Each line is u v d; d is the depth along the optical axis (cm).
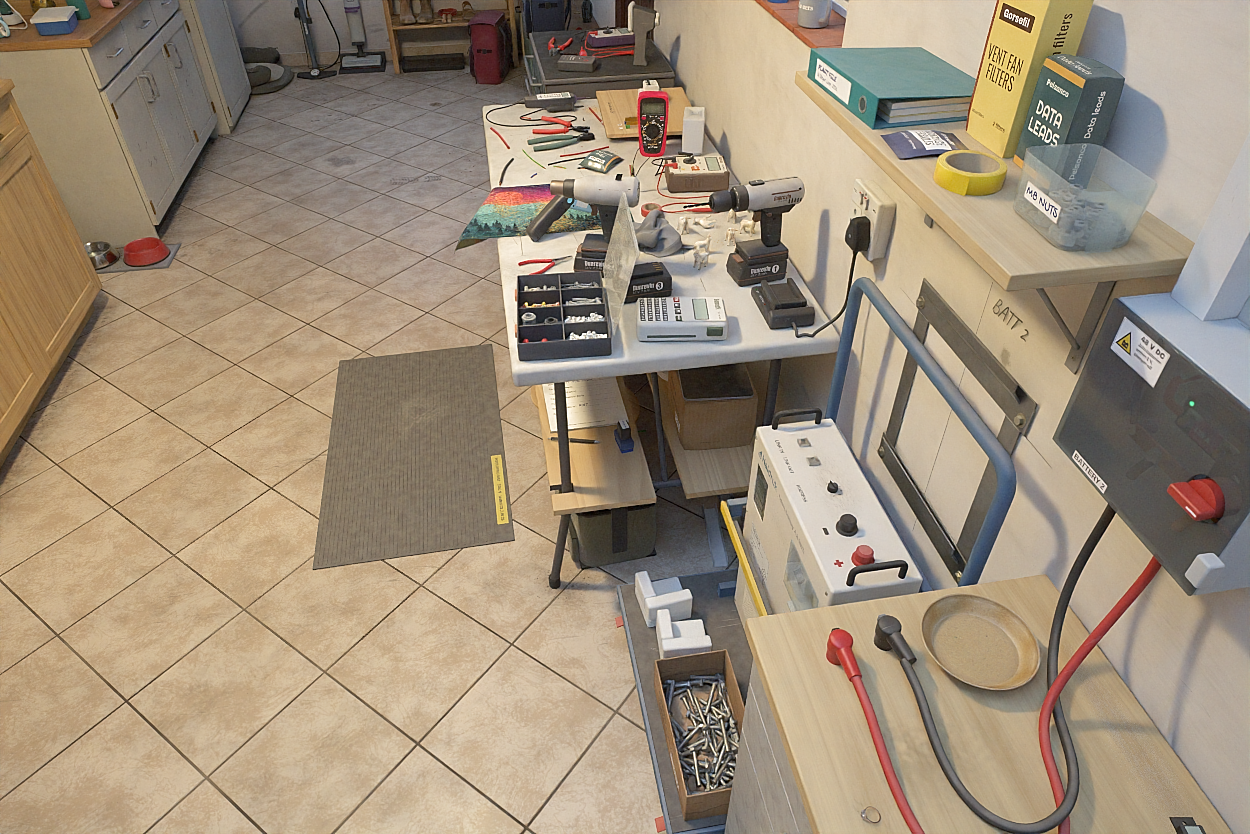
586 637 210.1
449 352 306.5
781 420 232.9
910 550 162.5
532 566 228.1
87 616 216.0
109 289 343.3
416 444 267.0
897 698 102.8
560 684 199.8
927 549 155.6
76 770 183.9
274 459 262.3
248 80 515.3
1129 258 85.2
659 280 181.7
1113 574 106.3
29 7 342.1
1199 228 87.3
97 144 342.1
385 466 259.1
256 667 203.9
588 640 209.4
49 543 235.6
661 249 200.4
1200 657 93.7
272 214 396.1
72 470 259.0
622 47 311.0
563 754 186.1
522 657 205.7
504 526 239.2
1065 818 89.5
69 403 284.9
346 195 411.9
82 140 340.1
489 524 239.7
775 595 164.5
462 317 325.4
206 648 208.2
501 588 222.3
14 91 324.6
